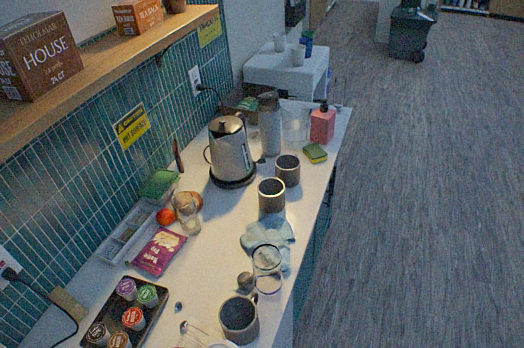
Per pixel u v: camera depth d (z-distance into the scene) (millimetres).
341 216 2199
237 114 1131
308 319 1685
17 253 727
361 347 1558
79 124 841
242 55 1698
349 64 4042
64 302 781
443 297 1716
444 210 2181
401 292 1761
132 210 1097
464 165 2512
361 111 3190
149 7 837
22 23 550
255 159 1267
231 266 911
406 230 2078
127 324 747
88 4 776
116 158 997
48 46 577
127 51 737
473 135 2803
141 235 1013
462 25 5130
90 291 870
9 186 683
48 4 673
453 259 1890
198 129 1430
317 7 4786
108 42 804
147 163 1147
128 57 706
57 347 750
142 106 1056
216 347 613
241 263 917
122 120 983
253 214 1052
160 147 1199
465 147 2681
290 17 2178
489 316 1606
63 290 807
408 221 2131
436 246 1969
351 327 1638
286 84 1614
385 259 1927
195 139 1394
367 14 5668
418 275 1831
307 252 1379
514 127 2869
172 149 1164
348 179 2469
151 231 1023
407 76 3722
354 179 2465
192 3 1195
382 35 4512
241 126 1053
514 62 3978
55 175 798
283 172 1079
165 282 884
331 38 4781
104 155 947
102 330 736
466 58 4081
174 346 751
